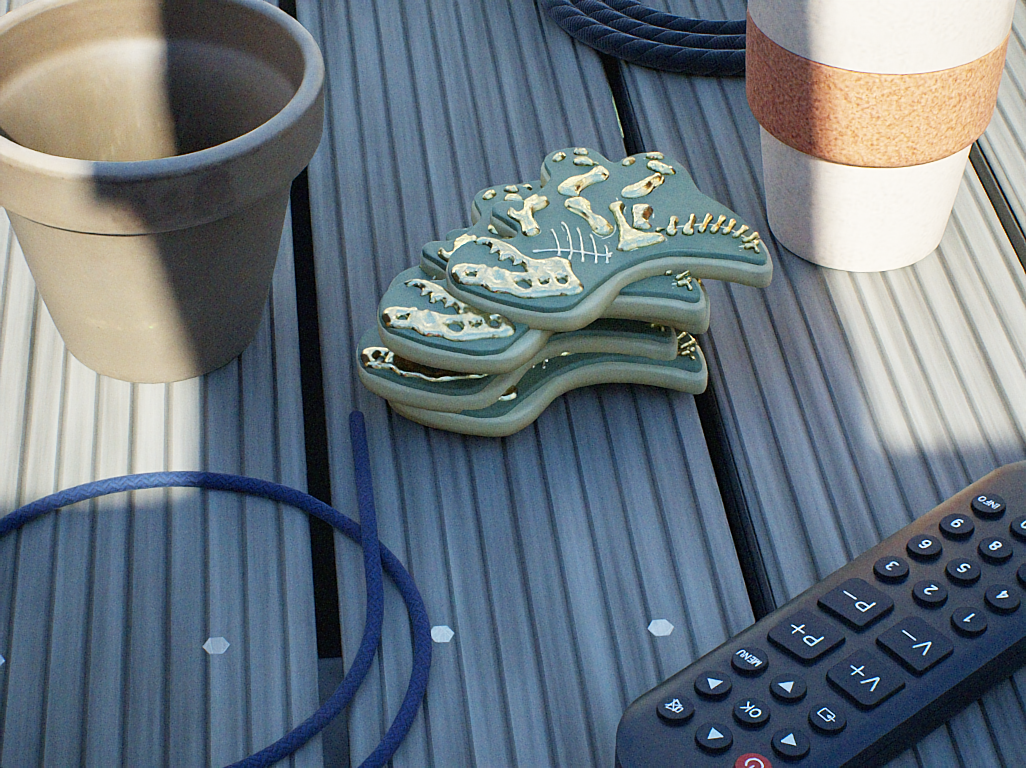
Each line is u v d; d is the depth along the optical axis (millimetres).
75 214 682
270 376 757
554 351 739
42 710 637
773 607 681
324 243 819
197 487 712
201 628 663
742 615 670
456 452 728
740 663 623
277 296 792
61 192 678
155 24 763
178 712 637
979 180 855
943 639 630
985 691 638
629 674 651
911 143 760
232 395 749
